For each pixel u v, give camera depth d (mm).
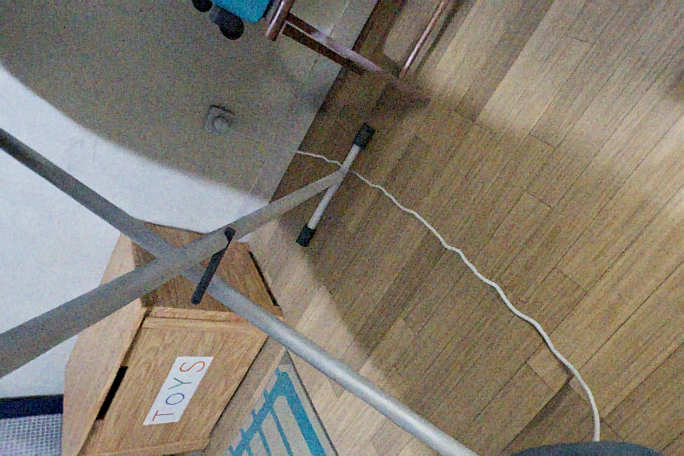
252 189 1499
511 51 920
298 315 1292
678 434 591
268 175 1497
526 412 744
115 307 377
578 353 702
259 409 1334
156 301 1100
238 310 619
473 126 955
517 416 753
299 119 1431
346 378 604
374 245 1112
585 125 770
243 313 618
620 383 650
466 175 942
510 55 920
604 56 770
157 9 1077
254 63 1267
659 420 608
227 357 1322
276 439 1240
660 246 648
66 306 338
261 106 1354
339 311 1159
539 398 732
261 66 1282
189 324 1161
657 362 622
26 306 1358
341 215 1238
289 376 1256
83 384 1291
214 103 1278
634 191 690
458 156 969
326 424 1106
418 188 1039
